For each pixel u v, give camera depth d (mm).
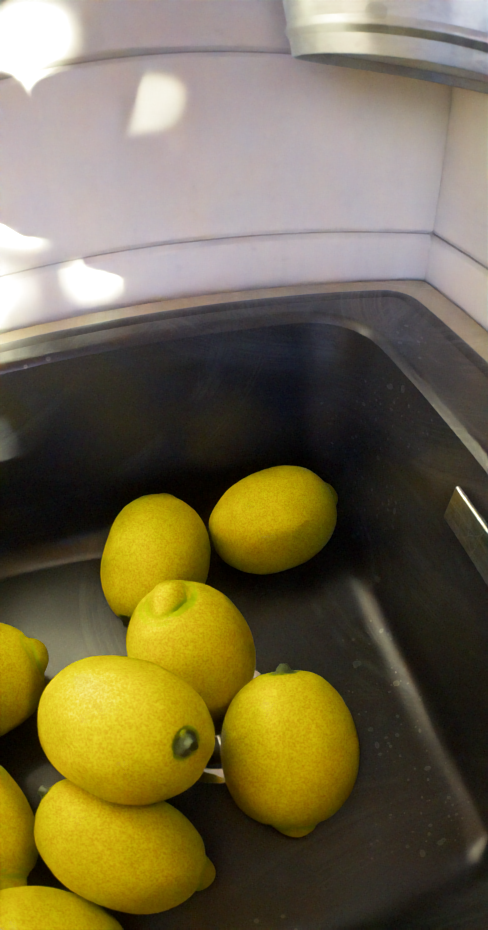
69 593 353
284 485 334
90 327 301
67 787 201
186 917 198
